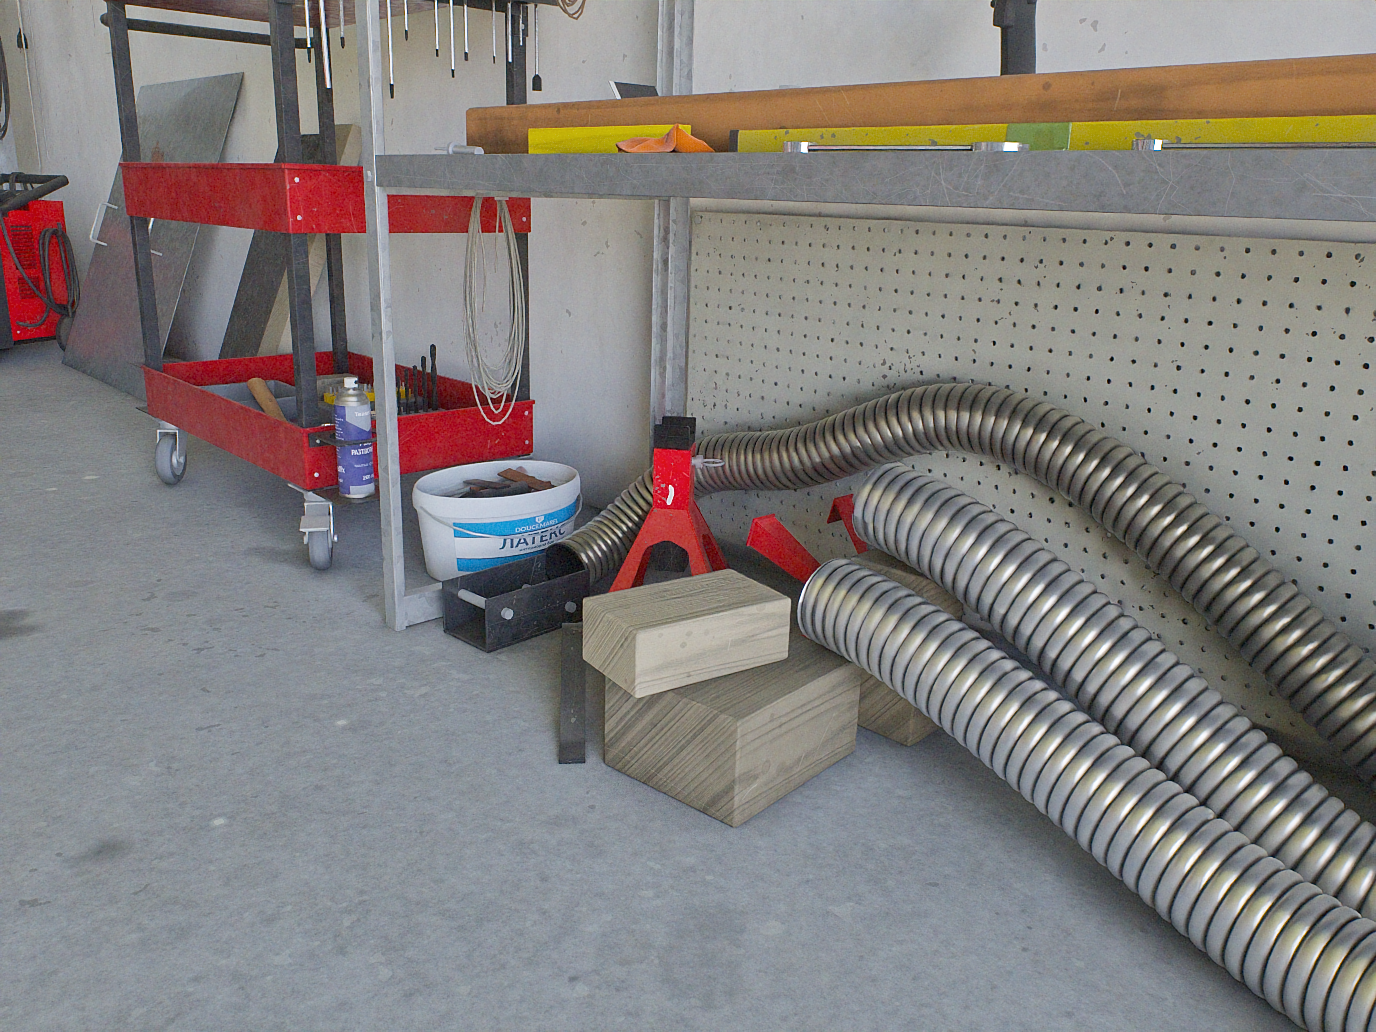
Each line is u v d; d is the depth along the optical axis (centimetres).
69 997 81.4
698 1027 80.3
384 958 86.5
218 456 240.5
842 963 87.5
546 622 149.8
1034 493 132.1
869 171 80.3
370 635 148.0
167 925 89.6
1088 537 127.9
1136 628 101.9
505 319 222.4
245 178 164.3
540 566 159.7
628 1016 81.2
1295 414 109.3
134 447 246.2
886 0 144.9
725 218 161.7
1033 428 122.5
